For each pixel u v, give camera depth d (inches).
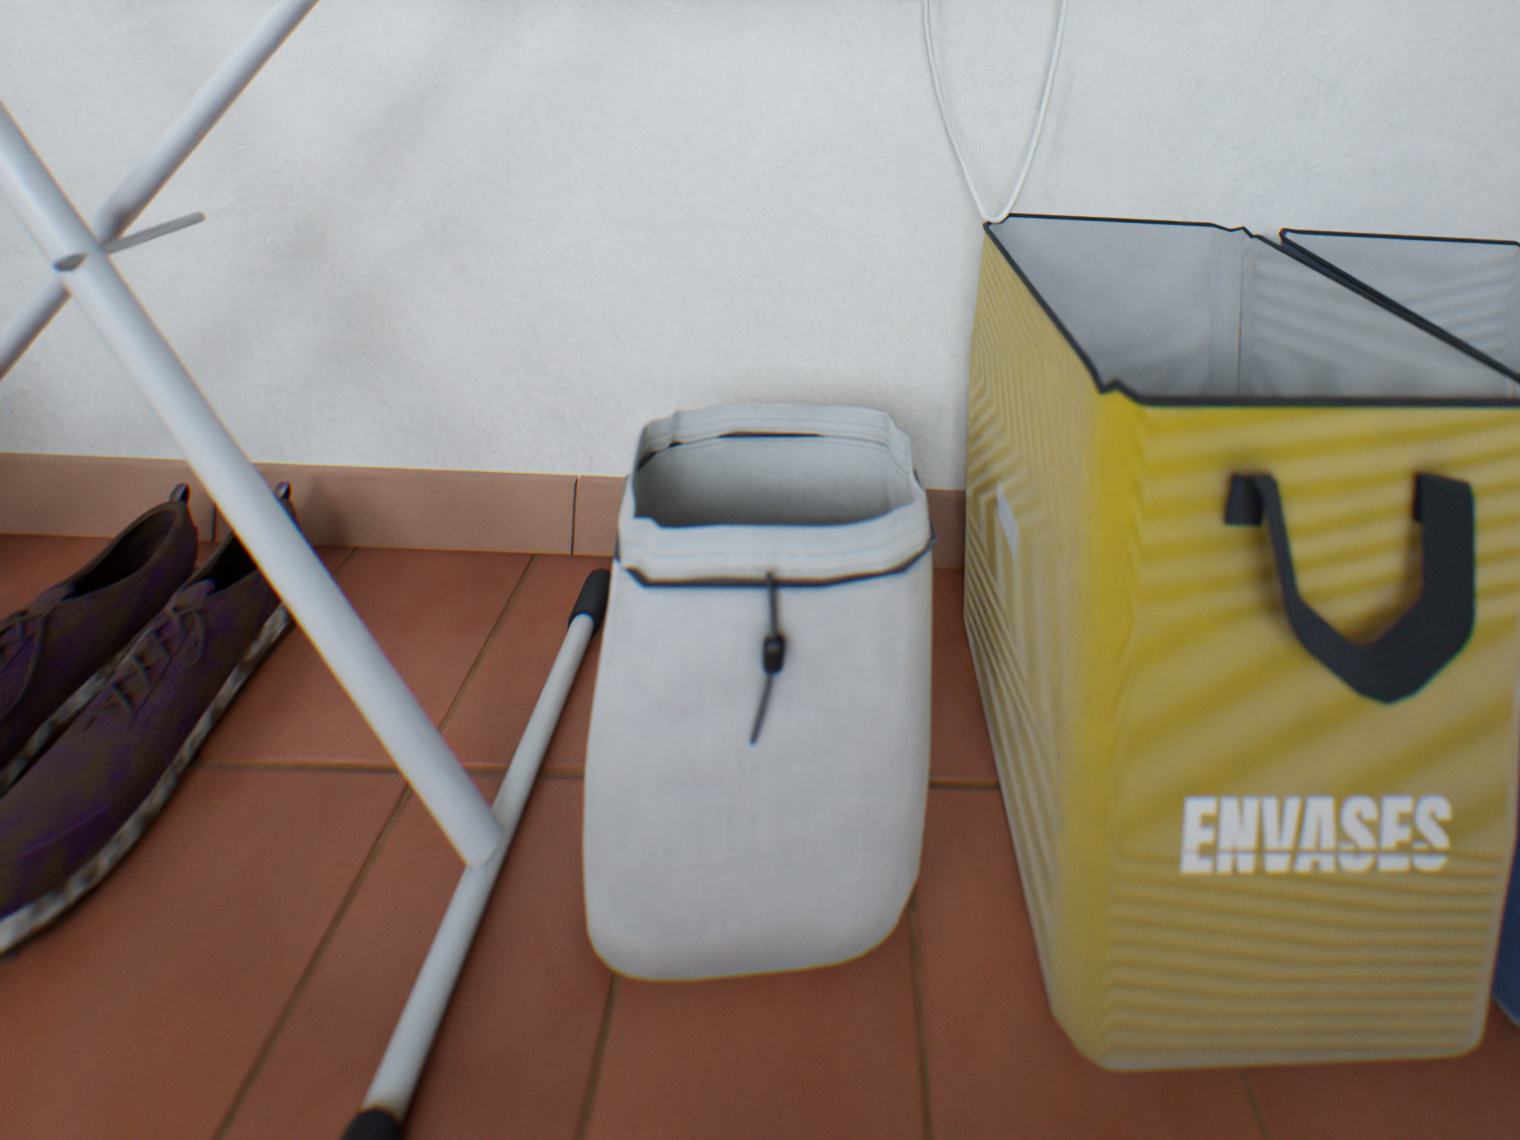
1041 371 17.92
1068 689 15.14
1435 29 28.34
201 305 27.28
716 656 15.59
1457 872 14.61
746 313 27.81
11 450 27.17
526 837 18.35
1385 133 28.35
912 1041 15.15
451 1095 14.07
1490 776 14.61
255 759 19.83
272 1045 14.64
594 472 27.74
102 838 16.84
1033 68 27.96
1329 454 14.50
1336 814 14.43
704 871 15.40
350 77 27.31
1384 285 26.16
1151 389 26.14
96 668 20.90
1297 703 14.38
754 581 15.71
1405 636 13.50
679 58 27.61
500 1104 13.99
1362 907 14.55
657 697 15.33
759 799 15.60
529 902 17.06
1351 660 13.29
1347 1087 14.85
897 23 27.81
